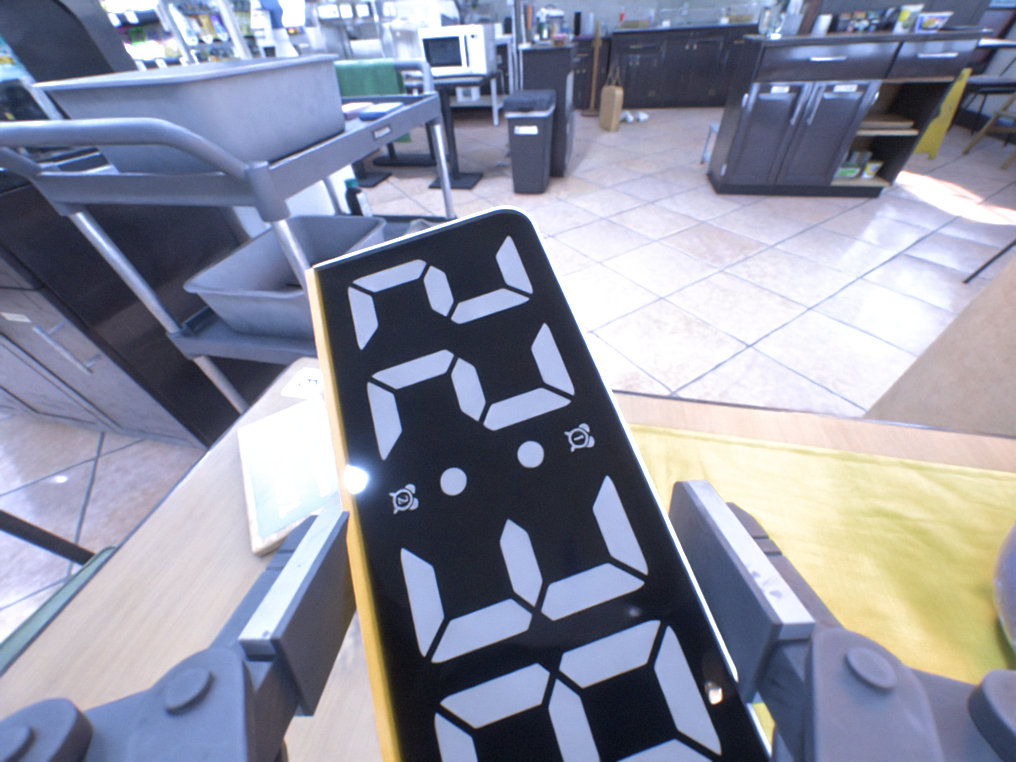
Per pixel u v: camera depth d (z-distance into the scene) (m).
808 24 2.243
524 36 2.630
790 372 1.365
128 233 0.862
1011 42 2.782
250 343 0.823
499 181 3.164
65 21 0.790
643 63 4.873
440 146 1.073
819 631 0.055
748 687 0.064
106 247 0.680
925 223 2.202
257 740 0.054
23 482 1.177
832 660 0.051
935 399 0.694
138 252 0.885
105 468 1.202
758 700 0.065
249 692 0.052
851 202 2.482
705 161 3.299
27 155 0.739
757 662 0.061
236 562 0.265
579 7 5.097
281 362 0.790
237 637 0.061
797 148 2.368
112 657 0.226
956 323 0.708
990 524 0.257
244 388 1.209
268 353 0.778
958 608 0.223
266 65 0.578
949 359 0.683
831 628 0.055
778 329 1.551
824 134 2.293
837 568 0.242
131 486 1.148
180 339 0.810
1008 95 3.360
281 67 0.618
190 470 0.324
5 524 0.467
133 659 0.225
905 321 1.546
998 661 0.204
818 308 1.640
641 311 1.688
